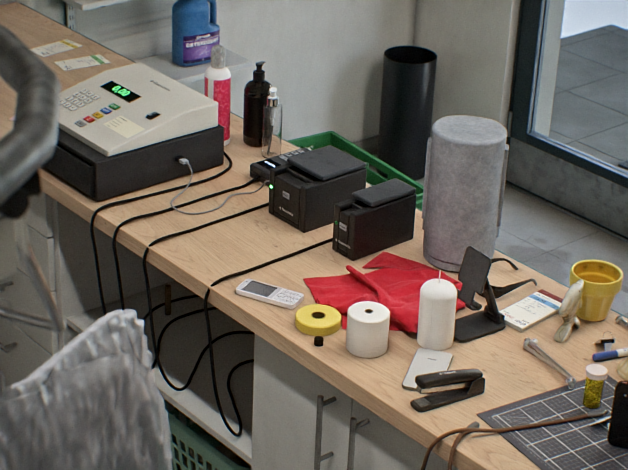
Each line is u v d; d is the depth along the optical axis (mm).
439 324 2815
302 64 5489
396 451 2742
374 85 5787
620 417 2548
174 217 3302
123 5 4855
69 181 3400
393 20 5721
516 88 5541
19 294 3794
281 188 3276
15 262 1039
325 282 3061
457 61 5678
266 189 3451
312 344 2845
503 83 5523
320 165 3283
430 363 2787
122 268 3759
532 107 5527
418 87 5532
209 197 3393
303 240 3229
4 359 3974
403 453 2728
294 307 2961
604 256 5223
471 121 3086
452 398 2684
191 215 3314
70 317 3701
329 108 5670
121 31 4889
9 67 1139
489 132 3038
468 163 3007
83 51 4208
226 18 5165
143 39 4961
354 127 5802
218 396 3151
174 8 4845
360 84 5733
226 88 3590
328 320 2885
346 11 5536
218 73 3570
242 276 3074
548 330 2930
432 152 3059
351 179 3292
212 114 3488
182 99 3497
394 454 2750
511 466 2520
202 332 3663
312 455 2960
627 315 4857
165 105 3465
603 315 2965
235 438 3268
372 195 3158
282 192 3277
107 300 3766
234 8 5172
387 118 5620
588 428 2627
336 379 2774
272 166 3479
